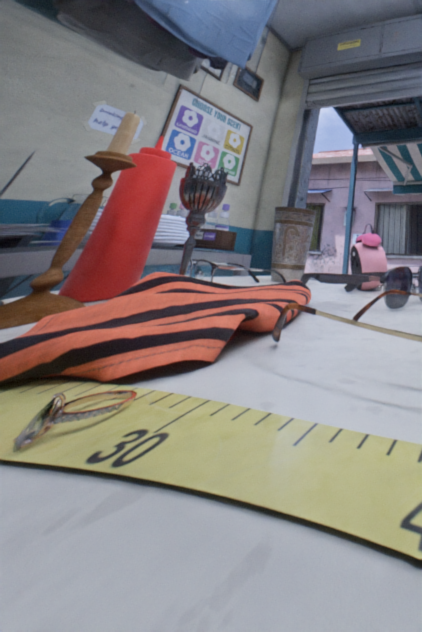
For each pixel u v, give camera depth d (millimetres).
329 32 2491
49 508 73
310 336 201
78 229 250
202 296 231
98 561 61
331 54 2376
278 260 557
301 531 61
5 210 1040
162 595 55
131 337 131
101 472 80
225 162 1973
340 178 7278
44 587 59
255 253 2077
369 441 85
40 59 1138
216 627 50
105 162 268
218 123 1944
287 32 2584
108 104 1322
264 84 2437
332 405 107
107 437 90
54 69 1168
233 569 57
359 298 413
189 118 1729
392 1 2274
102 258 282
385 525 61
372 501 66
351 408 105
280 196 2214
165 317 202
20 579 60
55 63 1172
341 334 212
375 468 75
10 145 1058
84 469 81
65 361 124
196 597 54
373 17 2434
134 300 213
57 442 90
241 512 66
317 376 133
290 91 2618
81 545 64
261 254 2061
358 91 2314
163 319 199
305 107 2358
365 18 2444
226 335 147
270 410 102
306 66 2400
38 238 1097
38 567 62
